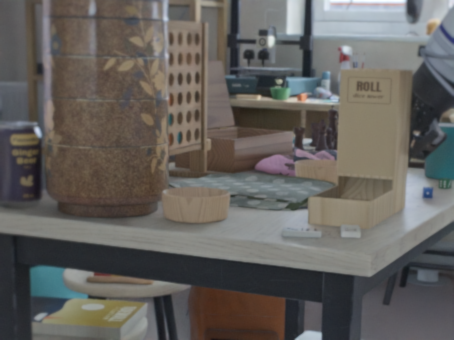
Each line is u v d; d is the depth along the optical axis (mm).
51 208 1354
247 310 2624
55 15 1243
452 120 2115
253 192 1453
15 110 4953
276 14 4382
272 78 3908
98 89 1242
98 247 1307
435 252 3912
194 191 1343
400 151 1371
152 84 1275
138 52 1251
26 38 4554
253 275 1220
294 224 1278
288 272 1200
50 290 2609
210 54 4550
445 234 1619
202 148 1670
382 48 4215
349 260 1123
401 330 3412
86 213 1292
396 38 4143
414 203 1469
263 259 1168
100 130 1252
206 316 2637
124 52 1240
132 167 1274
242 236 1192
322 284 1184
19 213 1311
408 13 4205
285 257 1155
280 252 1157
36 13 4894
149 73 1268
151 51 1266
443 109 1404
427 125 1414
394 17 4346
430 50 1370
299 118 4356
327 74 4045
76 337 1733
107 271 1308
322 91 3887
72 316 1784
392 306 3720
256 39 4079
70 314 1797
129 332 1769
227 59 4519
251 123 4455
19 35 4960
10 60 5011
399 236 1217
